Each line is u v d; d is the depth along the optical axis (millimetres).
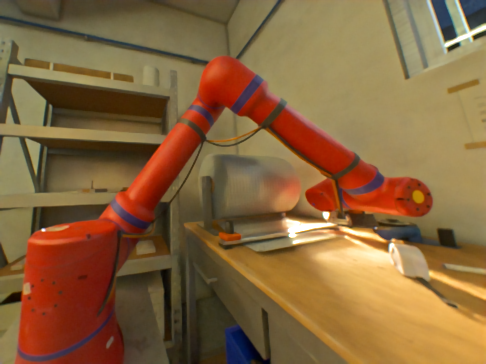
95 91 965
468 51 478
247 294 344
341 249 435
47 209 1080
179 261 837
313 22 898
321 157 380
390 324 198
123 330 360
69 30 1297
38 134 736
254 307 321
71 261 234
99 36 1361
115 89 887
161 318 815
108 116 1244
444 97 495
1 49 743
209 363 692
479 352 160
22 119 1116
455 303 227
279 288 279
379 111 639
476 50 466
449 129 486
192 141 493
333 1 800
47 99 1034
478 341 171
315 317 214
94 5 1409
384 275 304
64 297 224
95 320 247
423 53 584
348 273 317
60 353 213
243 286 352
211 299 1277
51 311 217
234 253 434
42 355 207
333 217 623
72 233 267
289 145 389
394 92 600
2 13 1178
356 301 240
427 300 235
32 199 692
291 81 1035
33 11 1212
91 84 843
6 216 1008
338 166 372
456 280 280
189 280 746
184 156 491
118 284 889
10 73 739
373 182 359
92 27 1372
